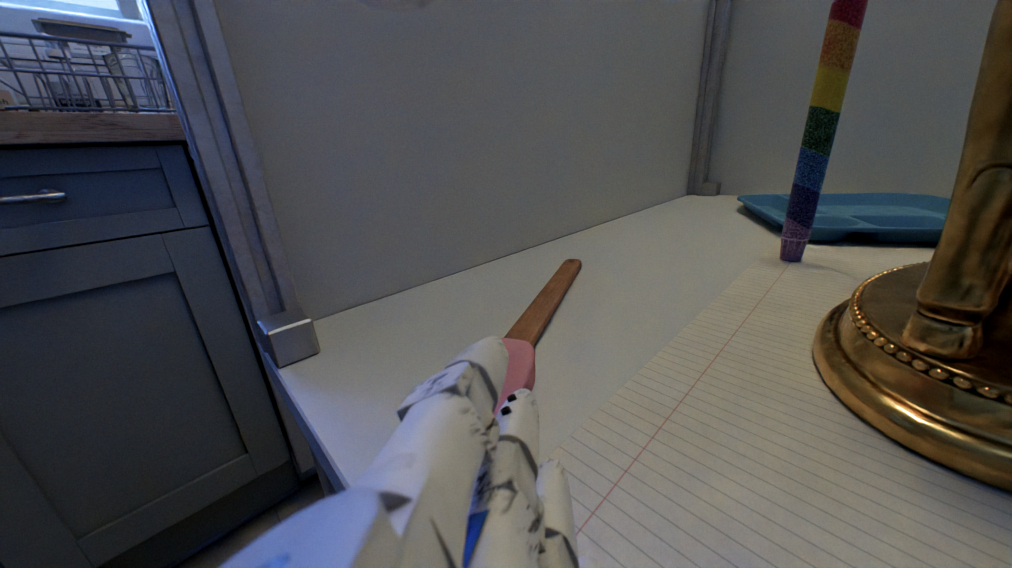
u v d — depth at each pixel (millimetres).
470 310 295
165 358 654
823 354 192
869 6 560
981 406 132
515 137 406
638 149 609
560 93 443
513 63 382
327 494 301
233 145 213
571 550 75
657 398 182
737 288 305
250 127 216
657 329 248
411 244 342
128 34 948
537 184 449
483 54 353
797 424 161
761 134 701
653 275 346
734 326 245
